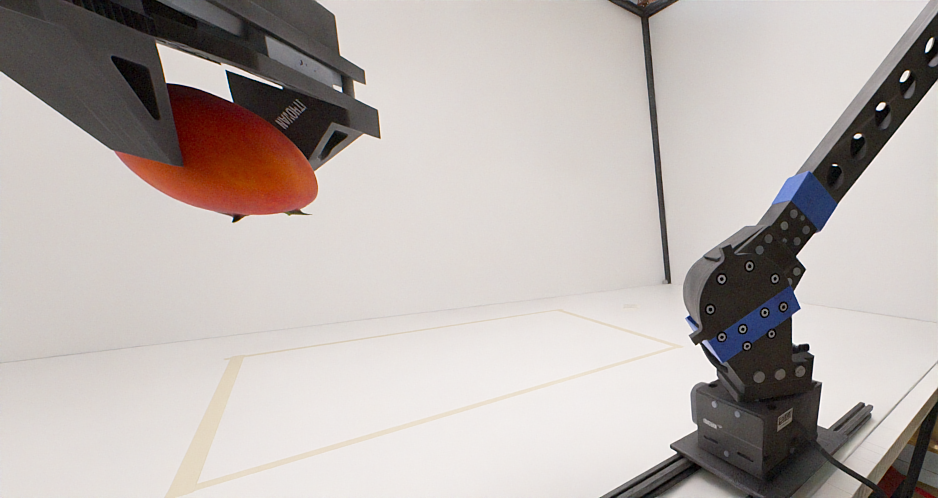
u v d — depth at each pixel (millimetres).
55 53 114
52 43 112
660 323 928
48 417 440
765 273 243
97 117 128
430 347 717
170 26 132
